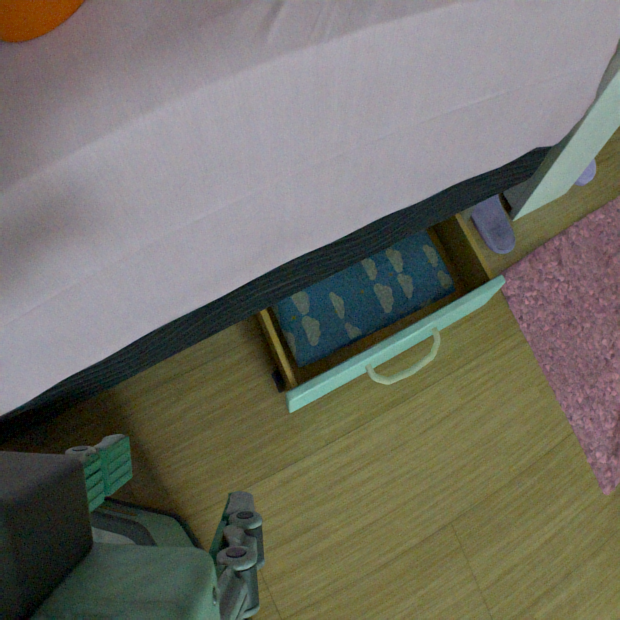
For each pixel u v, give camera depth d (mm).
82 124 256
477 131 476
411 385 781
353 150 403
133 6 277
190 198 350
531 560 701
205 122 290
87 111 256
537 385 785
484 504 728
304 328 736
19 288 323
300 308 746
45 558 78
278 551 703
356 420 763
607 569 693
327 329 740
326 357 771
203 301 521
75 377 528
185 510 715
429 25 305
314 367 766
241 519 198
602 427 761
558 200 892
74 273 348
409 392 777
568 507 725
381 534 713
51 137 253
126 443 230
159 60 265
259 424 757
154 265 402
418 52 324
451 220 767
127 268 384
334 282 784
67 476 92
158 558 99
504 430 762
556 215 882
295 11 279
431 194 575
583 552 702
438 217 673
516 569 697
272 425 757
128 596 82
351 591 687
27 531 74
